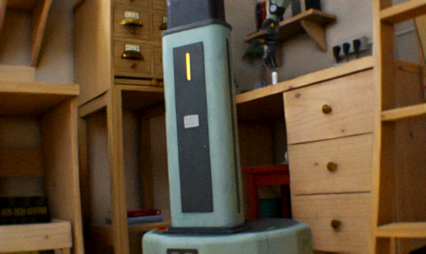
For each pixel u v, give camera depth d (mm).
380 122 1050
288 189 2295
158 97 2001
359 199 1532
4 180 1882
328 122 1655
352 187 1559
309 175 1727
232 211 1271
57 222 1717
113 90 1756
